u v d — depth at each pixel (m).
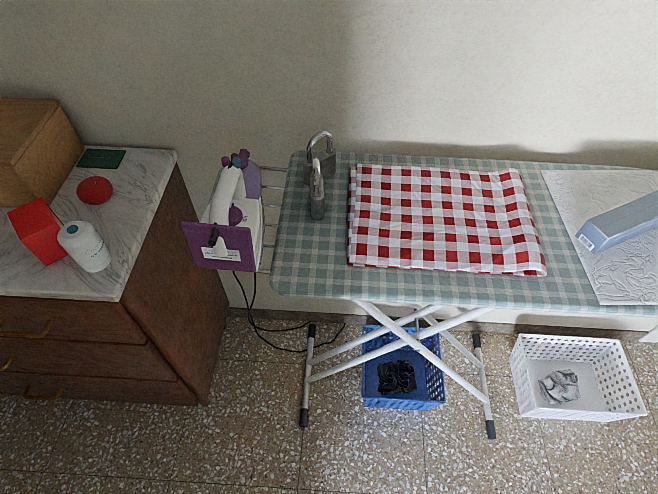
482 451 1.358
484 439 1.380
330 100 0.839
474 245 0.738
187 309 1.100
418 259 0.719
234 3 0.700
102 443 1.353
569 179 0.853
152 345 0.941
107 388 1.180
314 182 0.713
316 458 1.337
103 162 0.912
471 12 0.691
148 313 0.874
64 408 1.416
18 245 0.780
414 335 1.125
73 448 1.343
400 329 1.030
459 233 0.754
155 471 1.308
